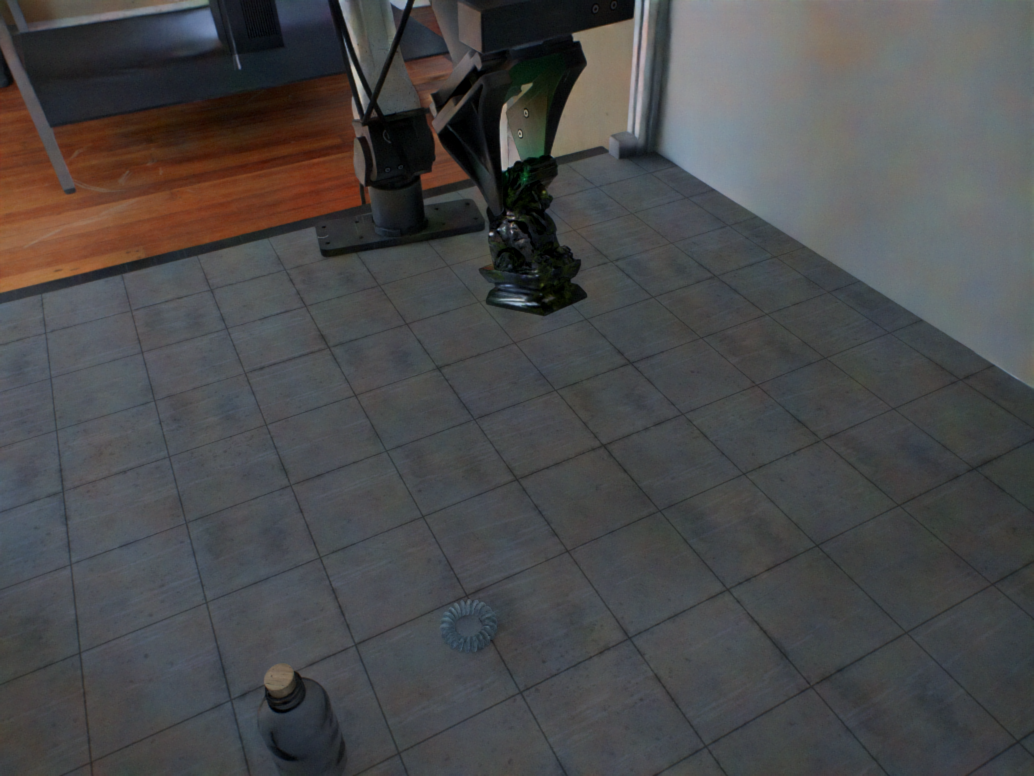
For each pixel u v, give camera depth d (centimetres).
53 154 271.4
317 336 81.1
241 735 49.6
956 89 69.9
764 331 80.0
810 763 47.5
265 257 93.2
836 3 78.1
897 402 71.5
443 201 102.8
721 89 96.5
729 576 57.7
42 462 68.2
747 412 70.9
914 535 60.1
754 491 63.8
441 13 58.3
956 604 55.5
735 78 93.8
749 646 53.4
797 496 63.3
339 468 66.8
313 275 90.0
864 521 61.2
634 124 110.7
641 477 65.2
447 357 78.0
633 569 58.3
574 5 51.5
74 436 70.6
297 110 335.9
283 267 91.4
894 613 55.1
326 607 56.5
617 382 74.5
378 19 81.3
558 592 56.9
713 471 65.6
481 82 54.3
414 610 56.1
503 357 77.8
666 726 49.3
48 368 78.1
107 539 61.7
